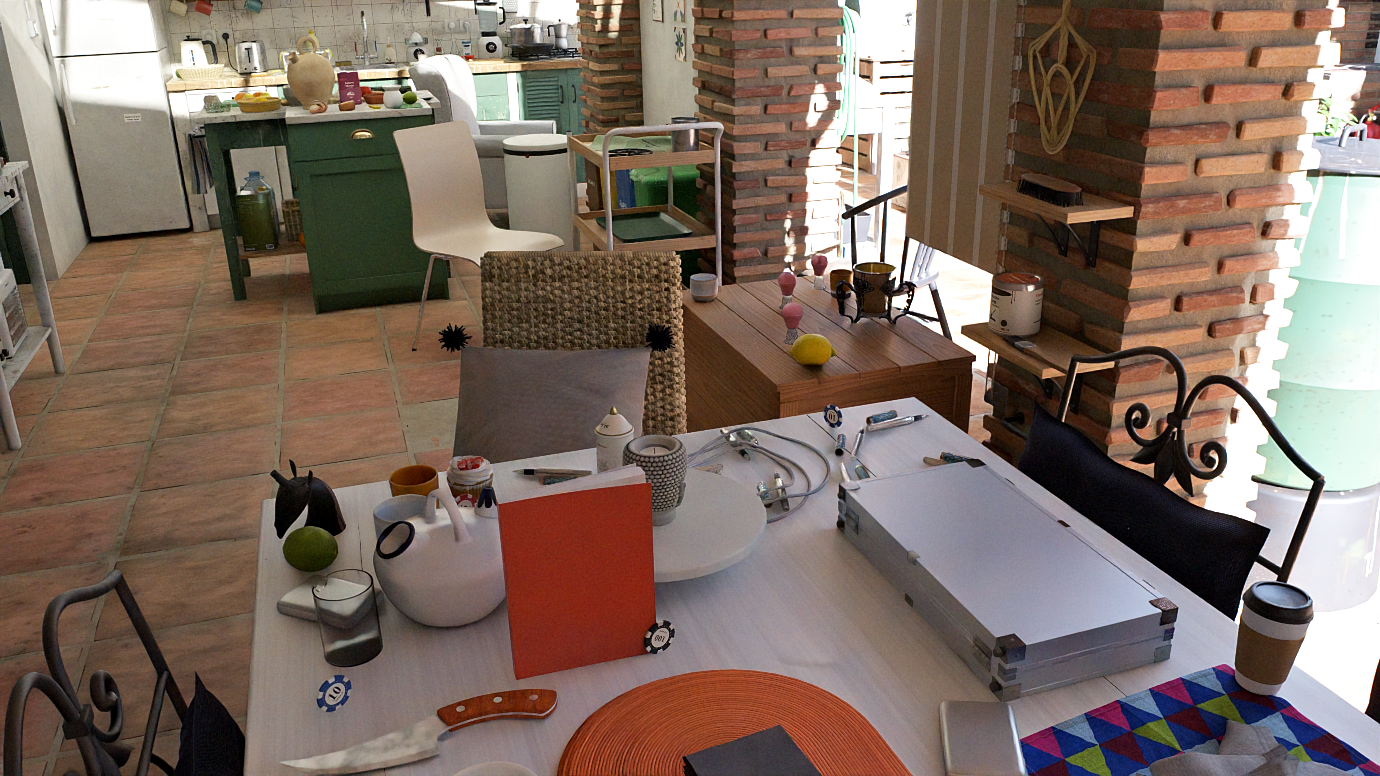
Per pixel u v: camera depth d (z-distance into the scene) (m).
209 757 1.068
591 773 0.982
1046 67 2.193
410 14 7.076
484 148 6.057
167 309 5.059
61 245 5.754
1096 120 2.052
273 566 1.358
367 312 4.943
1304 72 2.016
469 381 2.055
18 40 5.419
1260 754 0.978
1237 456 2.309
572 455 1.651
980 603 1.136
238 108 5.078
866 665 1.146
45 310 4.164
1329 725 1.035
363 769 1.003
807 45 3.894
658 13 5.271
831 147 4.062
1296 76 2.013
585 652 1.148
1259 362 2.235
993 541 1.256
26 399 4.006
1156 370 2.122
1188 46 1.909
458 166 4.432
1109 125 2.010
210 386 4.097
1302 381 2.367
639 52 5.684
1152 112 1.931
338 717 1.080
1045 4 2.167
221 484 3.308
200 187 5.093
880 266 2.779
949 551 1.237
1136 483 1.438
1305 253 2.296
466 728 1.062
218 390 4.059
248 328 4.759
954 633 1.160
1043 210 2.002
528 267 2.104
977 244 2.921
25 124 5.356
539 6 7.328
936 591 1.187
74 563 2.874
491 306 2.127
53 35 5.910
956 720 1.032
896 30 8.258
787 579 1.309
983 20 2.749
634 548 1.122
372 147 4.741
